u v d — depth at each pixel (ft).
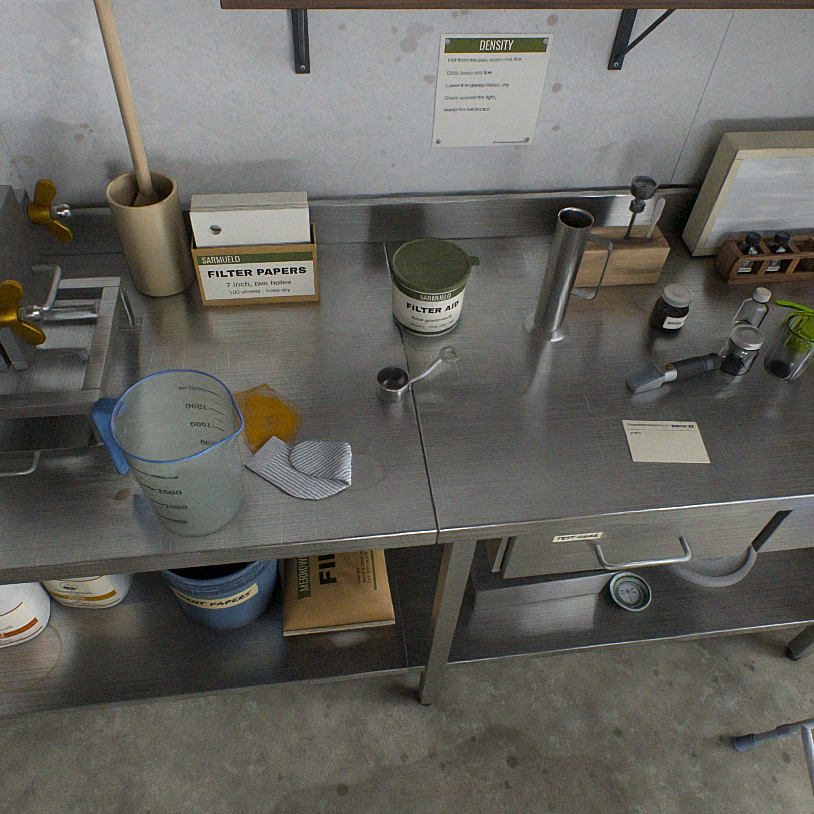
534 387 3.864
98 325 3.557
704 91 4.255
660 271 4.410
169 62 3.722
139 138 3.735
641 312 4.306
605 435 3.672
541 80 4.062
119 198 3.941
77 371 3.757
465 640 5.159
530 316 4.198
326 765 5.237
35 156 4.009
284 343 3.986
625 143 4.451
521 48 3.908
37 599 4.911
